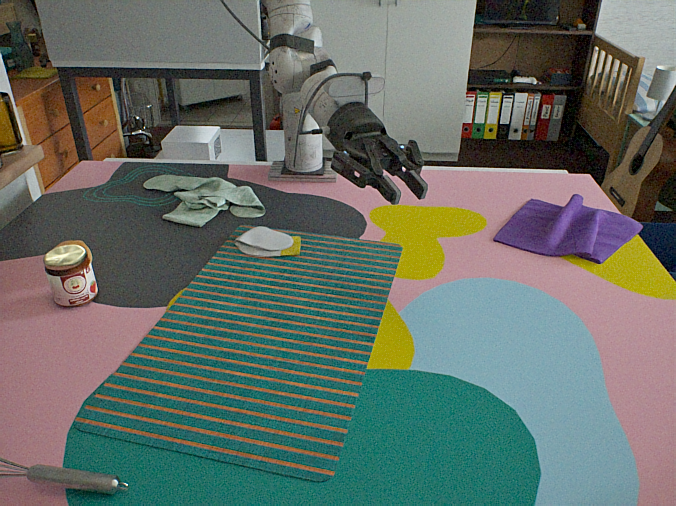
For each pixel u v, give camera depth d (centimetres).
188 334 88.6
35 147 141.0
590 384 80.3
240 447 70.0
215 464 68.0
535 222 121.5
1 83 145.1
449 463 68.5
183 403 76.2
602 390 79.3
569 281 103.0
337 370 82.1
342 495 64.6
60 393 77.6
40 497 63.7
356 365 83.0
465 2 320.6
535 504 63.8
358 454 69.5
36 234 115.5
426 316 93.6
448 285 101.4
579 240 111.9
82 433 71.7
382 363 83.7
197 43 210.2
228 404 76.1
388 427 73.3
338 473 67.1
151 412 74.7
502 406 76.6
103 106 278.1
